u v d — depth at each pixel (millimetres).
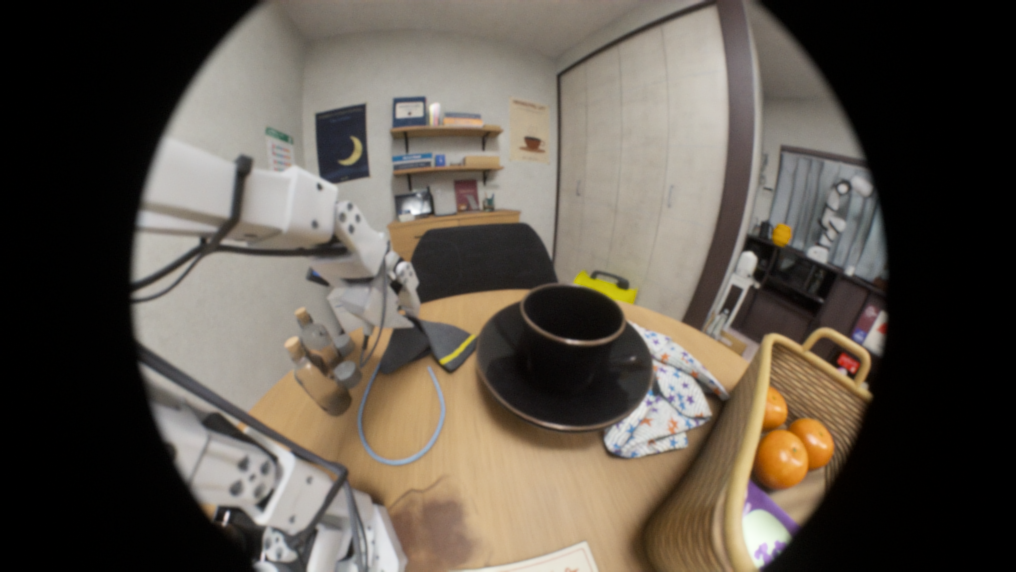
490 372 164
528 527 79
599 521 76
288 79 363
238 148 249
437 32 705
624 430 140
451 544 65
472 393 195
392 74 778
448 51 828
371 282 140
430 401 182
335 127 791
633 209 1099
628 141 954
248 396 283
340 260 106
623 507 82
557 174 1666
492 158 1246
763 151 715
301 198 55
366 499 65
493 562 56
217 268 246
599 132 1124
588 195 1431
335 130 801
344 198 1046
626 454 115
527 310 191
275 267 585
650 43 476
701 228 724
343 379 171
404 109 920
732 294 1186
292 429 109
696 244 771
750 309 1007
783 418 59
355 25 407
